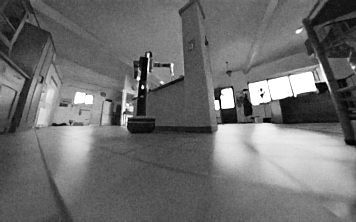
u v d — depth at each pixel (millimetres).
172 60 3863
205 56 1363
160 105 1849
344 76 2403
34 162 245
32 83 1188
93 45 2471
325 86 2632
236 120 4793
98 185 167
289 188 140
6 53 911
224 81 5121
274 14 1740
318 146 333
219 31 2533
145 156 350
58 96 4338
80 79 4986
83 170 220
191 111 1300
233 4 1836
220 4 1851
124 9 1864
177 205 128
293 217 94
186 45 1520
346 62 2391
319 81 2917
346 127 318
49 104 3325
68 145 470
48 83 2908
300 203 110
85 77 4813
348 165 184
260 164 238
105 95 6307
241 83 4526
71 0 1585
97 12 1859
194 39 1413
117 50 3081
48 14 1613
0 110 769
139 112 1338
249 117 4139
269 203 118
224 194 145
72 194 138
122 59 3311
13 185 146
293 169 195
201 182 184
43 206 112
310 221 87
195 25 1442
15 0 916
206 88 1192
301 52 3100
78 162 265
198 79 1286
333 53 2149
